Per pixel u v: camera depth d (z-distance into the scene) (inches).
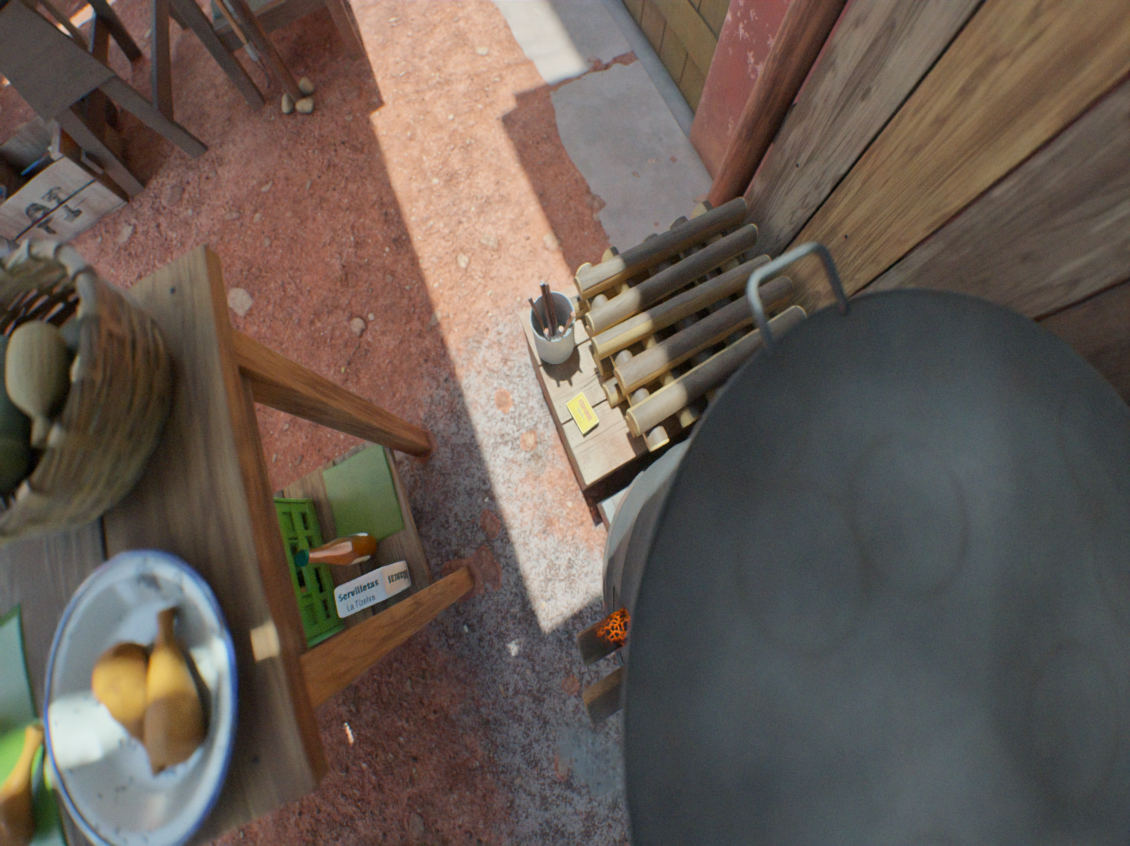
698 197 48.85
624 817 34.86
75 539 12.21
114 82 39.33
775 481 11.67
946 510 11.43
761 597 10.97
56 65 34.14
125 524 12.35
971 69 15.36
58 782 9.73
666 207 48.63
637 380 27.55
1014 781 9.72
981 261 18.04
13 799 9.33
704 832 9.66
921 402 12.18
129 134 53.01
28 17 29.46
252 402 17.53
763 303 28.58
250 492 12.89
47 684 10.36
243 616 11.75
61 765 9.92
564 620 38.58
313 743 11.41
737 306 28.50
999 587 10.91
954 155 17.42
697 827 9.67
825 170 24.74
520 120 51.92
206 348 13.73
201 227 48.92
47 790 10.36
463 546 40.15
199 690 11.13
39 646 11.39
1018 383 12.28
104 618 11.28
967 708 10.20
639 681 10.28
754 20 34.32
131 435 11.83
